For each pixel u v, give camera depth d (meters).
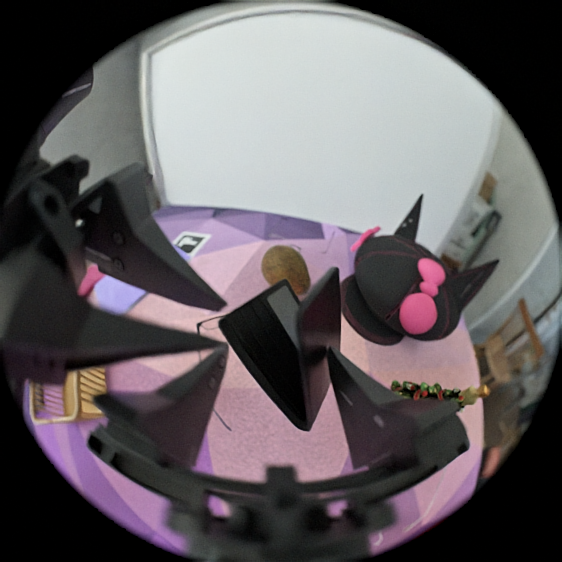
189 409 0.055
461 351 0.209
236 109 0.276
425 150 0.227
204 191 0.489
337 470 0.114
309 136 0.309
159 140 0.347
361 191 0.379
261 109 0.272
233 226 0.433
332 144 0.310
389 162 0.294
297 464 0.123
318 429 0.153
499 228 0.488
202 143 0.360
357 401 0.064
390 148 0.267
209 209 0.509
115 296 0.240
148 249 0.055
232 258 0.344
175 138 0.345
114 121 0.573
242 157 0.384
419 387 0.121
